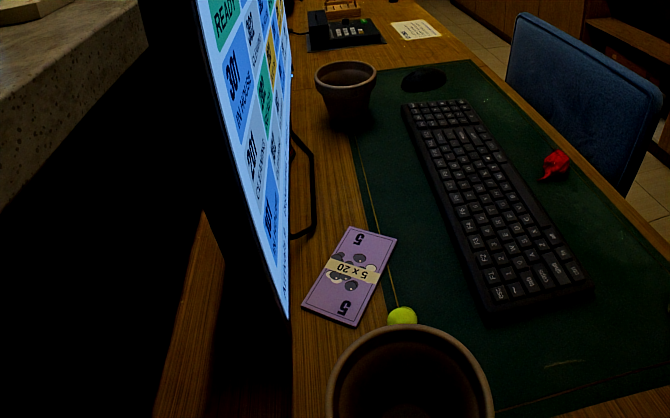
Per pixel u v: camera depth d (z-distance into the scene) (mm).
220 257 434
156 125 729
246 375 296
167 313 356
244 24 254
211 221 183
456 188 489
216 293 384
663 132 1400
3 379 279
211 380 291
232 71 201
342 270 404
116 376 292
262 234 215
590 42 1980
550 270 353
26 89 135
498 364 287
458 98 756
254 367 304
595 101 566
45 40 188
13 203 318
